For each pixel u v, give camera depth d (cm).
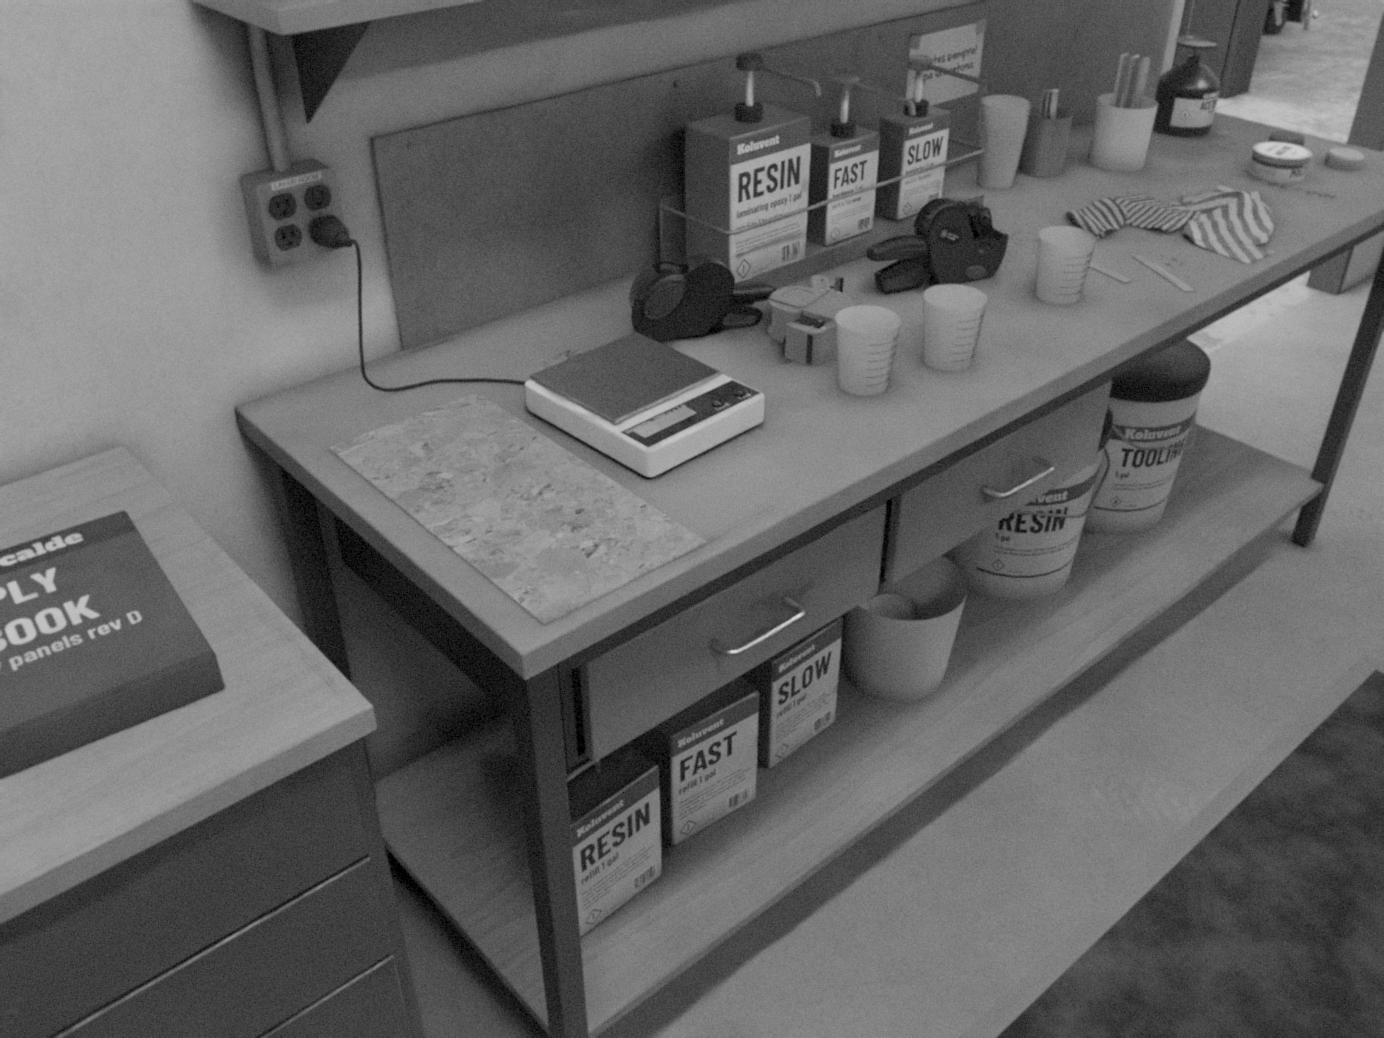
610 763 175.5
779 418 158.9
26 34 128.2
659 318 174.8
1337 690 248.3
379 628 195.0
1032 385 166.2
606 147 183.4
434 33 158.6
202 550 135.0
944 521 171.4
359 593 189.4
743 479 146.8
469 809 199.6
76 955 105.2
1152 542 260.9
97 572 124.2
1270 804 222.5
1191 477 282.1
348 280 165.6
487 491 144.2
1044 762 232.6
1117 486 256.0
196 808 105.9
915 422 158.0
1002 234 192.9
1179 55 280.2
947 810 222.8
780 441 154.1
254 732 111.6
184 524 139.2
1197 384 244.4
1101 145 238.1
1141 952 196.6
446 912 183.4
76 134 135.6
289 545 172.7
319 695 115.7
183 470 161.3
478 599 127.8
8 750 105.7
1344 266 403.5
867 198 206.8
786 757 208.8
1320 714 242.2
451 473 147.4
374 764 206.9
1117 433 246.6
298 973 124.5
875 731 214.2
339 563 184.5
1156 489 258.2
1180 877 209.0
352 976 130.2
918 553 170.3
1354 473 317.1
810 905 205.6
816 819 197.7
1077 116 262.0
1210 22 592.4
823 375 168.6
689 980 193.7
